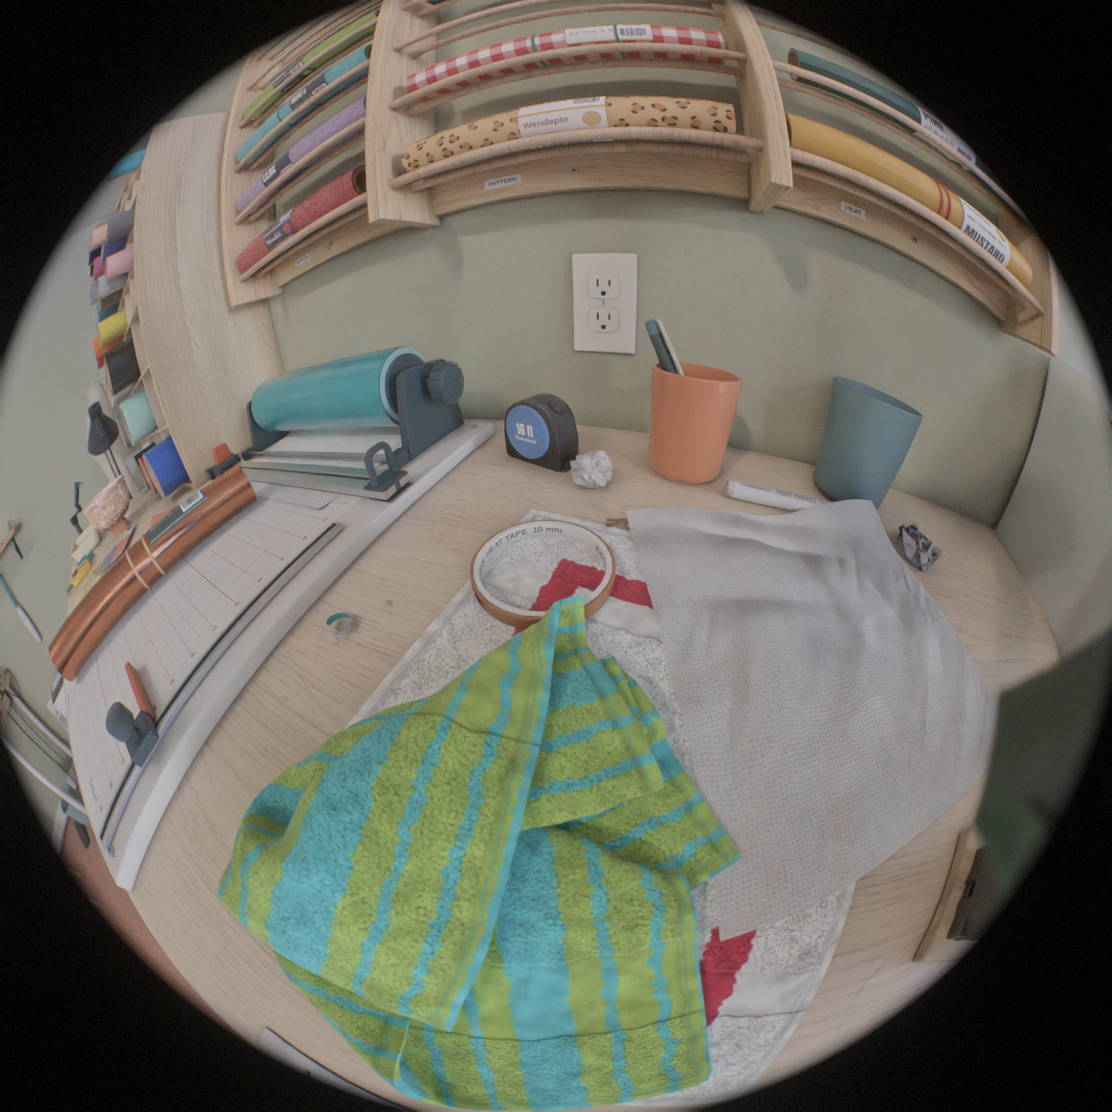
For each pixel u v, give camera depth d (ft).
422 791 0.279
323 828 0.218
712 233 0.745
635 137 0.450
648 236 0.825
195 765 0.331
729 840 0.290
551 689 0.440
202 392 1.166
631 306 0.998
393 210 0.725
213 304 0.999
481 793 0.292
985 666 0.354
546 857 0.275
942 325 0.515
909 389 0.744
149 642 0.468
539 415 0.954
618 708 0.395
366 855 0.215
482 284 1.098
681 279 0.891
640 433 1.284
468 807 0.278
